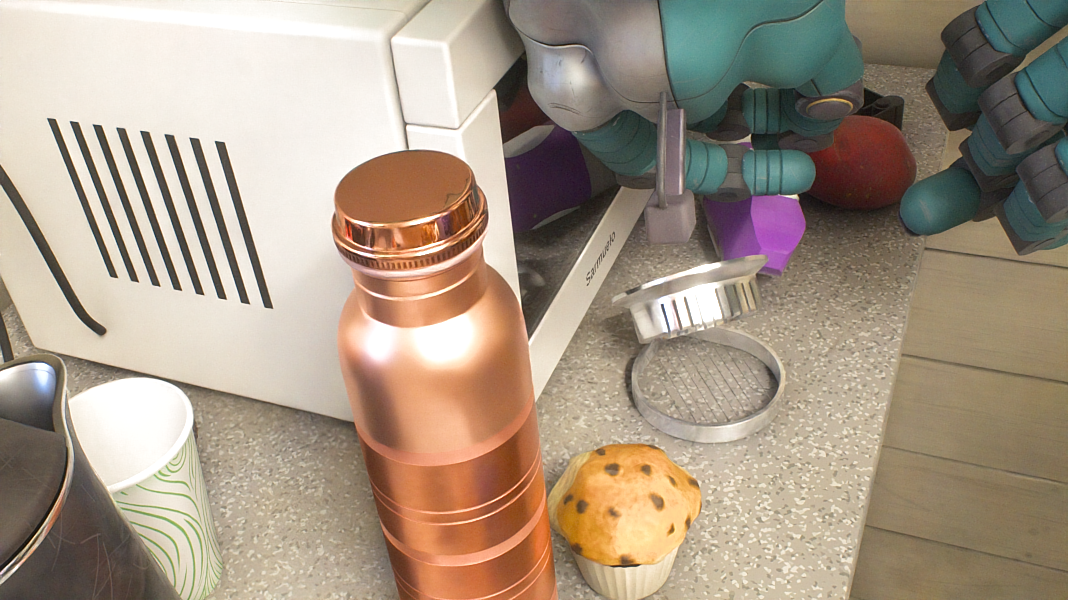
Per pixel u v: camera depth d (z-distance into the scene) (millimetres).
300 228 583
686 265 784
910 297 733
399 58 491
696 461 637
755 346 695
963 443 1235
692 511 541
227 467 671
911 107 924
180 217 616
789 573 569
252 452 679
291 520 632
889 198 786
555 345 680
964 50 512
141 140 590
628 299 646
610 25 453
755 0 455
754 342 694
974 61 508
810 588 561
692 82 456
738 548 585
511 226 581
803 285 753
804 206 826
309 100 527
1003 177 550
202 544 575
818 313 728
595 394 689
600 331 736
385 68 499
